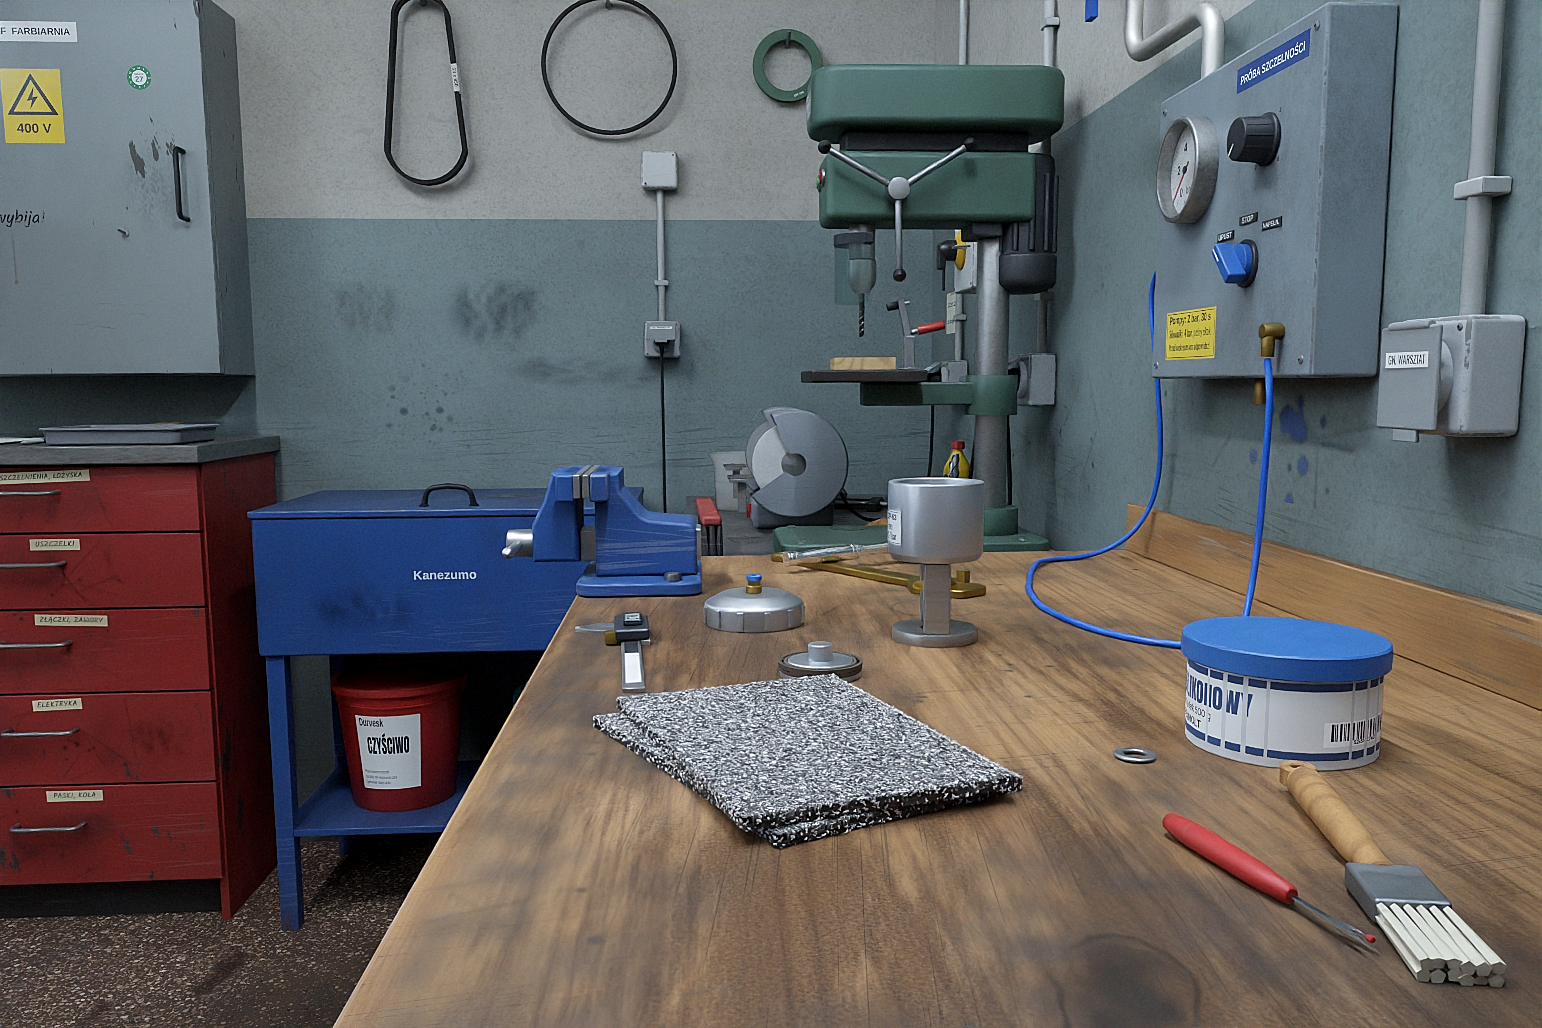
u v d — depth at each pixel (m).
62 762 2.363
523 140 2.693
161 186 2.464
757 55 2.677
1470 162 0.822
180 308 2.496
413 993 0.418
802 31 2.705
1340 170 0.946
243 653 2.531
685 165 2.723
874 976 0.428
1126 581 1.268
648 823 0.578
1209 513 1.295
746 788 0.586
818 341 2.792
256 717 2.600
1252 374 1.064
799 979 0.427
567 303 2.743
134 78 2.435
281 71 2.640
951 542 0.942
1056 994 0.415
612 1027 0.395
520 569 2.321
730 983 0.424
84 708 2.353
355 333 2.719
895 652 0.941
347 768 2.746
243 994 2.142
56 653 2.337
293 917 2.387
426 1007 0.409
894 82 1.636
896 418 2.827
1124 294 1.544
